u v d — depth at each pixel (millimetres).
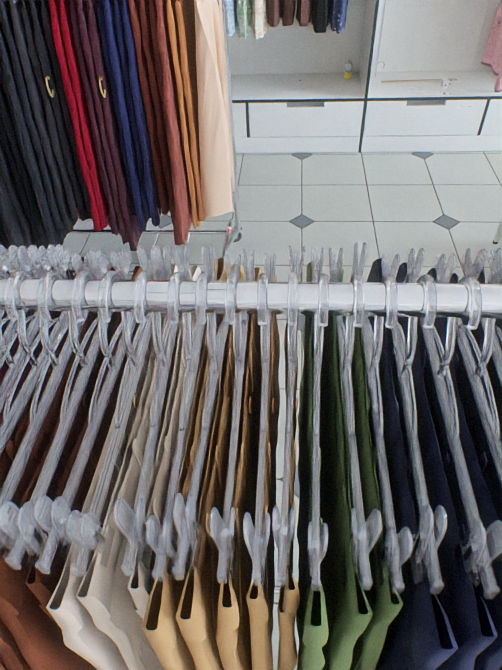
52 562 398
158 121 1817
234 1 2917
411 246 2652
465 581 357
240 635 441
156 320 582
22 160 1916
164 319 572
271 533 550
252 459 566
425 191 3020
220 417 505
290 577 374
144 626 337
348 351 605
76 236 2841
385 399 504
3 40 1671
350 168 3247
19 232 2092
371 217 2853
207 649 395
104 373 517
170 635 350
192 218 2086
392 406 470
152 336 581
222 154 1891
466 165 3213
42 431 473
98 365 546
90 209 2009
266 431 461
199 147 1897
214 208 2037
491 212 2839
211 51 1654
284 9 2836
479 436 481
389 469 483
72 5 1604
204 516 400
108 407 511
